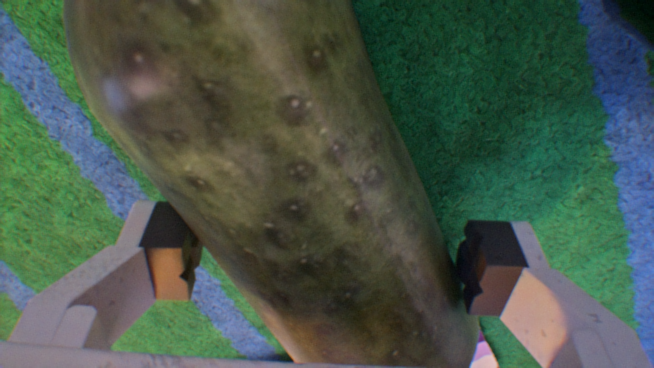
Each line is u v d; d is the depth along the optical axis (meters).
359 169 0.086
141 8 0.066
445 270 0.112
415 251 0.100
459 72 0.122
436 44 0.119
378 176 0.090
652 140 0.129
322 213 0.085
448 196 0.144
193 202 0.083
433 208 0.147
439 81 0.124
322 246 0.088
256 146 0.075
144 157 0.079
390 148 0.094
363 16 0.116
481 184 0.141
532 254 0.110
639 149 0.131
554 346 0.104
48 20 0.121
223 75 0.068
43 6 0.118
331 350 0.103
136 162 0.085
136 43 0.066
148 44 0.066
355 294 0.095
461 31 0.116
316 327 0.099
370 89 0.089
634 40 0.114
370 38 0.119
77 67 0.076
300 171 0.080
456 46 0.119
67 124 0.138
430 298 0.107
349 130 0.083
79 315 0.088
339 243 0.089
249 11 0.067
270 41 0.069
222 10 0.066
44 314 0.088
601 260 0.155
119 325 0.106
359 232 0.090
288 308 0.097
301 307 0.095
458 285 0.120
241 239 0.086
